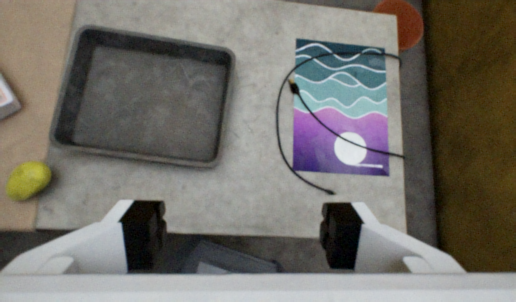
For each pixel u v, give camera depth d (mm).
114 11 610
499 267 1150
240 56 626
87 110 563
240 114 603
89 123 559
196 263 1203
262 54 633
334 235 94
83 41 552
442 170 1493
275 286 54
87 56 567
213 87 602
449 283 57
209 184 570
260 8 653
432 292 54
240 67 622
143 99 580
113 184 548
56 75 571
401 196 613
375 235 88
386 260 86
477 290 55
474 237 1275
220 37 629
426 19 1702
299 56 642
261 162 590
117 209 95
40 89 562
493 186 1199
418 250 78
